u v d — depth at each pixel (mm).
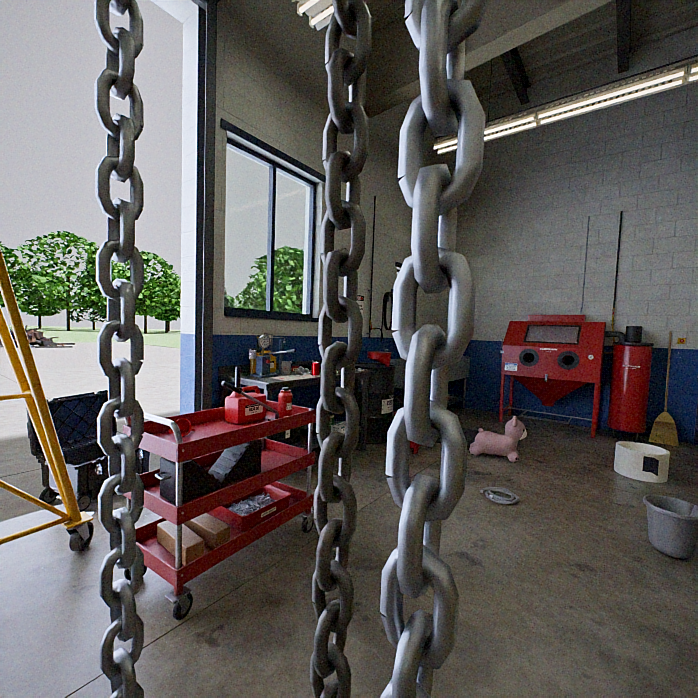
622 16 4064
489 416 5724
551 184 5454
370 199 4693
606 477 3340
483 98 5938
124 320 133
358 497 2754
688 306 4569
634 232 4874
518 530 2365
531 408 5701
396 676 68
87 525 2003
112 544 145
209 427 1979
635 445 3598
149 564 1615
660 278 4725
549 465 3602
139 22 135
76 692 1229
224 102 2968
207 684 1272
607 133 5025
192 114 2855
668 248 4670
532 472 3398
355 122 131
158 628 1500
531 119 3977
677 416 4658
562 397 5438
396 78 4202
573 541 2259
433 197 62
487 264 6054
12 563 1867
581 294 5258
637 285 4869
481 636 1518
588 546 2210
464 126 63
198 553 1669
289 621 1560
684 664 1420
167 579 1536
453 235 72
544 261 5538
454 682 1313
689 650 1486
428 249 62
